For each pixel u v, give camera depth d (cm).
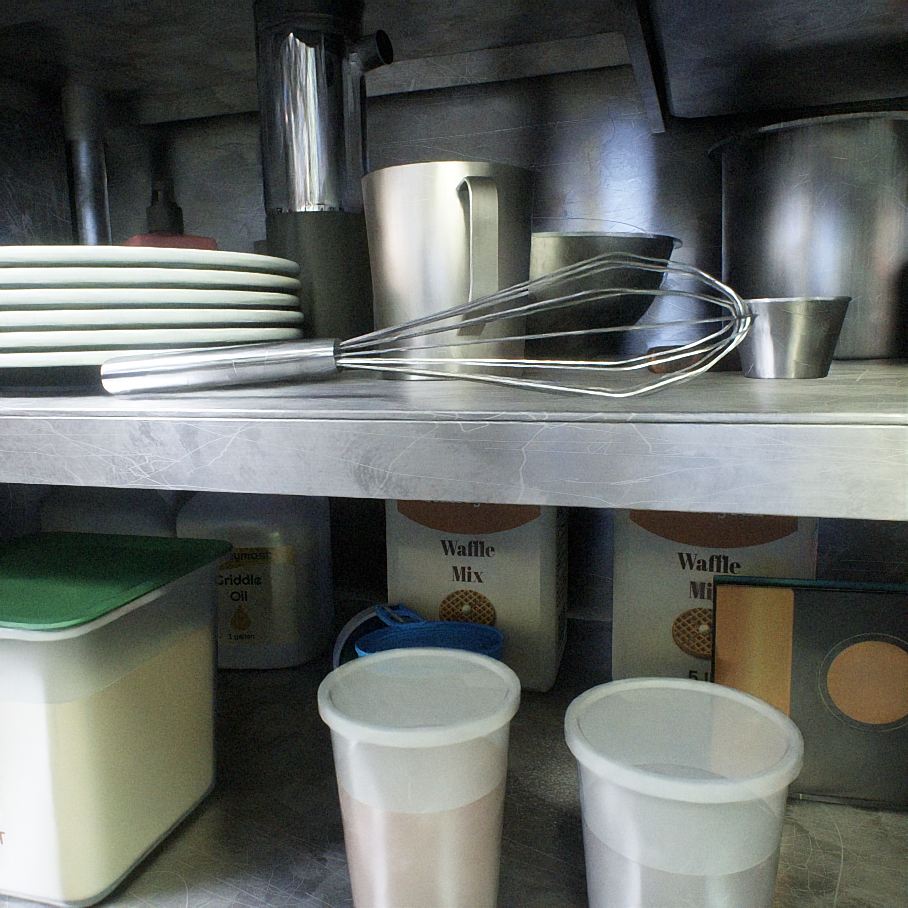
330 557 93.9
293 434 32.4
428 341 48.6
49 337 41.7
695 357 50.8
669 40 51.6
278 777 65.0
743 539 70.0
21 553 62.6
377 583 113.6
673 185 94.1
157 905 50.6
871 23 49.5
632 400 32.3
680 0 45.3
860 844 54.8
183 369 38.0
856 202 61.4
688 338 96.0
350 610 104.1
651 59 55.9
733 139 65.4
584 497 29.1
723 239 70.9
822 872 52.1
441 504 78.2
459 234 47.1
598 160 96.2
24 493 110.1
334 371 36.8
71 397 42.3
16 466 37.0
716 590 58.9
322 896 51.0
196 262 44.6
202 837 57.4
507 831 57.2
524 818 58.7
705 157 92.6
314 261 63.1
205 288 46.7
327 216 62.7
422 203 46.9
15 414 36.7
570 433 28.9
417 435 30.7
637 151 94.7
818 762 58.9
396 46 93.3
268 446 32.8
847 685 57.5
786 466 26.8
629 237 66.1
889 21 49.3
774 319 41.7
